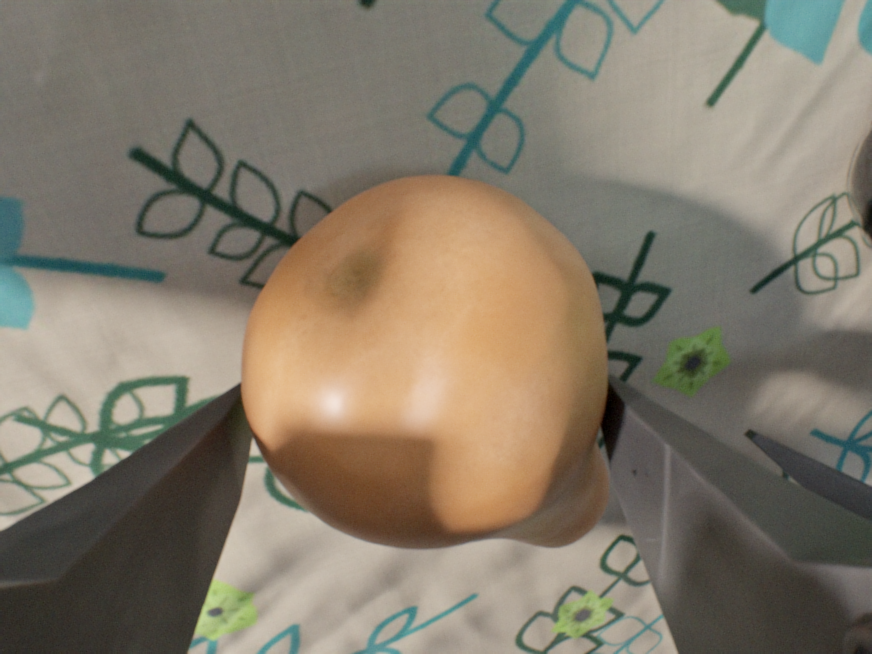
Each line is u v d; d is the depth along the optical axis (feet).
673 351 0.608
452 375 0.300
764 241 0.571
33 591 0.218
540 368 0.307
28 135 0.384
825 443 0.741
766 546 0.250
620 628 0.821
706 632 0.300
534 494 0.337
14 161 0.389
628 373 0.607
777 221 0.563
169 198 0.423
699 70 0.475
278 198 0.441
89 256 0.428
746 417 0.682
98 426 0.491
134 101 0.390
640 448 0.351
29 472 0.495
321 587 0.641
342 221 0.362
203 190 0.426
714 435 0.683
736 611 0.275
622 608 0.800
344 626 0.680
